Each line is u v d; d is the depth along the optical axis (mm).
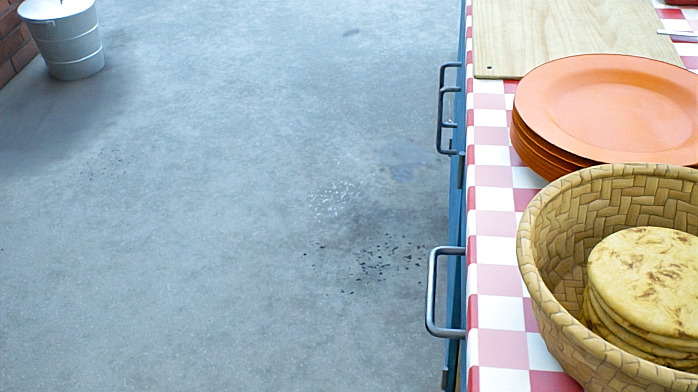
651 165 565
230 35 2932
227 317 1693
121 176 2166
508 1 1027
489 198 676
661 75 738
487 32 948
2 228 1988
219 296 1749
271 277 1796
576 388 502
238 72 2673
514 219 651
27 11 2527
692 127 677
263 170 2165
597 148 637
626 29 941
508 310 563
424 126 2330
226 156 2232
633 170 565
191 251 1884
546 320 476
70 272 1836
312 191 2073
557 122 693
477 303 570
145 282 1798
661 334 459
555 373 513
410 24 2955
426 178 2104
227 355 1602
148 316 1705
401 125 2339
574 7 1002
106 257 1877
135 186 2123
